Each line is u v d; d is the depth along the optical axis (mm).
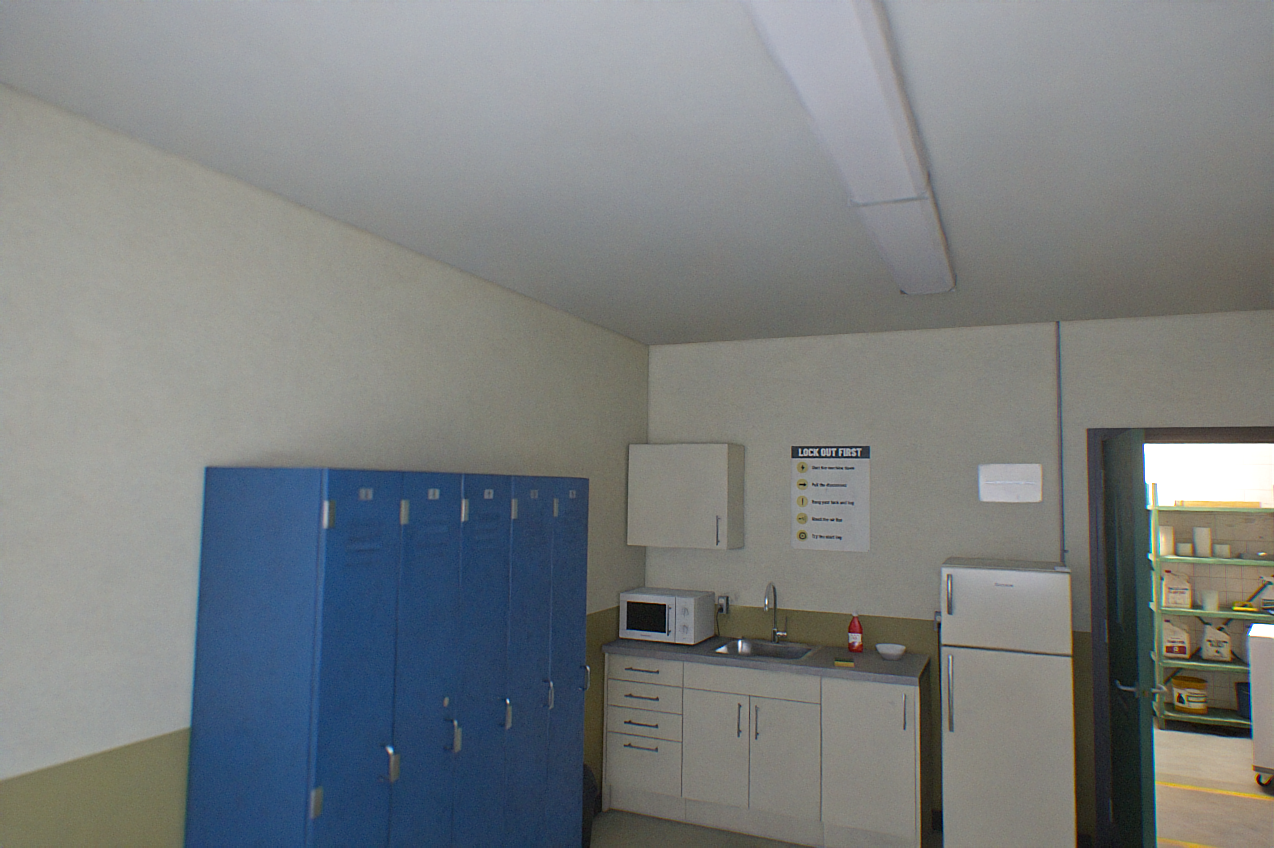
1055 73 1828
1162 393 4235
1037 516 4423
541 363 4176
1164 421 4222
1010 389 4523
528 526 3165
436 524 2662
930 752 4520
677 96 1966
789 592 4926
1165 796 5064
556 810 3323
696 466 4871
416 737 2557
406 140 2246
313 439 2808
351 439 2970
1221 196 2558
